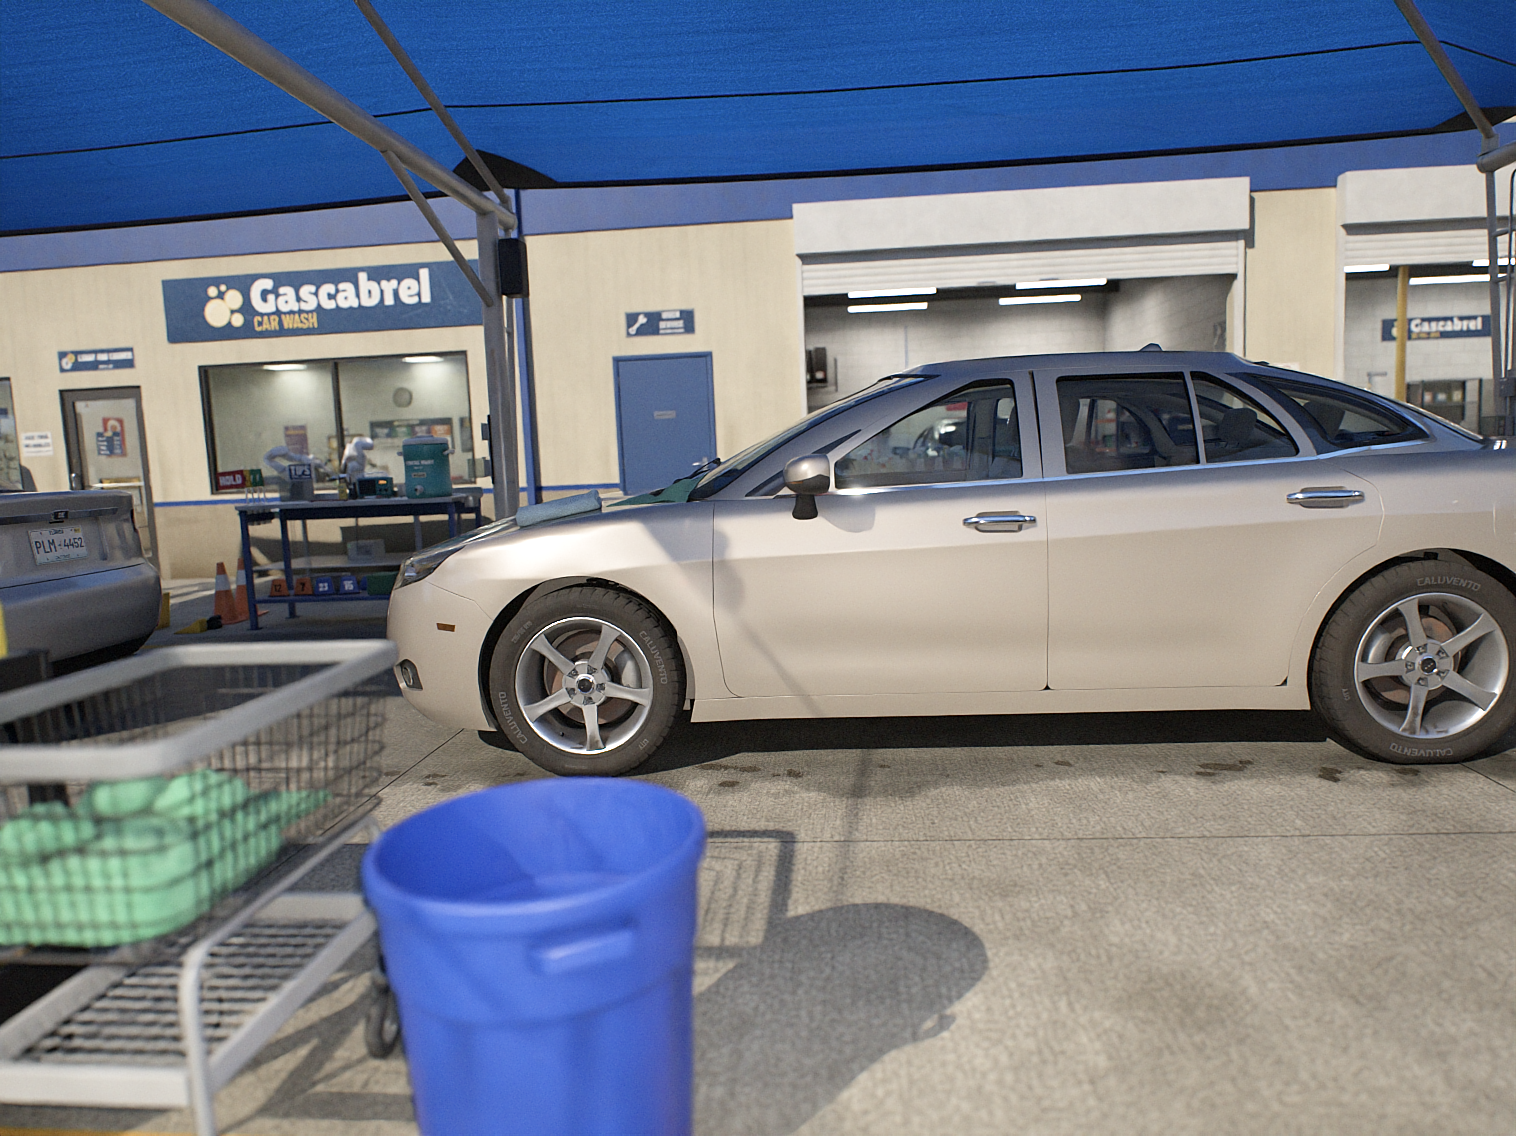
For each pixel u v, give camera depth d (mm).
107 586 4592
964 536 3266
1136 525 3219
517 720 3449
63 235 10384
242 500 10588
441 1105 1307
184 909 1382
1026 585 3265
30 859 1359
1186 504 3210
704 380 10037
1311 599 3179
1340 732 3284
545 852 1679
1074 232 9384
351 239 10137
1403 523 3134
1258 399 3280
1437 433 3247
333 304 10236
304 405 17004
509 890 1650
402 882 1489
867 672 3368
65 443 10696
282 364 10403
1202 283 11429
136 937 1331
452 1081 1289
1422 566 3153
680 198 9819
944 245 9530
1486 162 6177
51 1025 1545
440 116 5695
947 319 15960
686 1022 1431
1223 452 4291
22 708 1563
